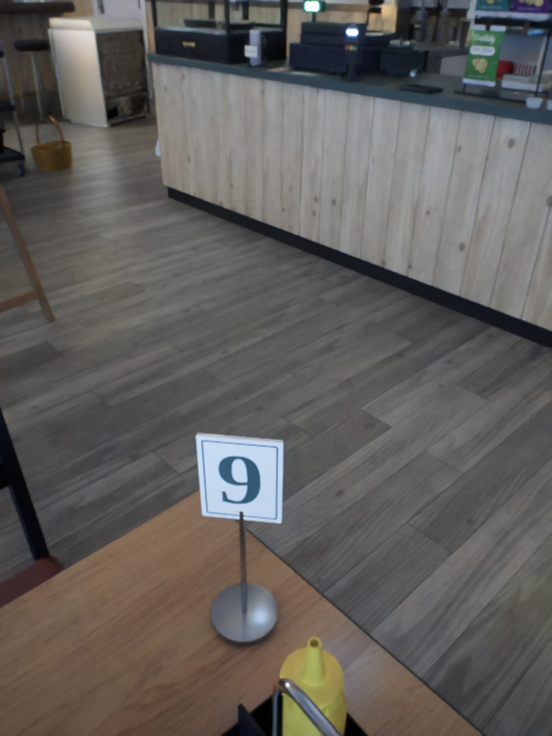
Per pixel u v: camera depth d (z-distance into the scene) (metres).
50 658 0.565
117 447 1.969
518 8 2.254
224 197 3.764
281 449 0.480
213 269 3.204
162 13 7.183
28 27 6.675
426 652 1.376
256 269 3.211
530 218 2.379
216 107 3.510
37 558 1.006
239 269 3.209
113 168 4.914
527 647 1.390
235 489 0.510
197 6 6.703
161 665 0.560
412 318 2.760
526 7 2.230
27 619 0.599
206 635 0.586
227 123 3.491
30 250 3.398
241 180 3.584
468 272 2.675
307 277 3.132
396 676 0.554
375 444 1.998
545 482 1.855
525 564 1.590
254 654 0.570
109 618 0.601
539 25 2.256
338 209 3.104
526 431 2.067
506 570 1.573
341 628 0.595
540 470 1.901
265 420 2.101
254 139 3.373
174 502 1.764
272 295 2.945
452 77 2.964
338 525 1.697
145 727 0.513
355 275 3.161
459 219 2.612
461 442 2.013
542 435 2.050
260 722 0.476
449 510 1.751
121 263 3.257
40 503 1.754
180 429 2.053
